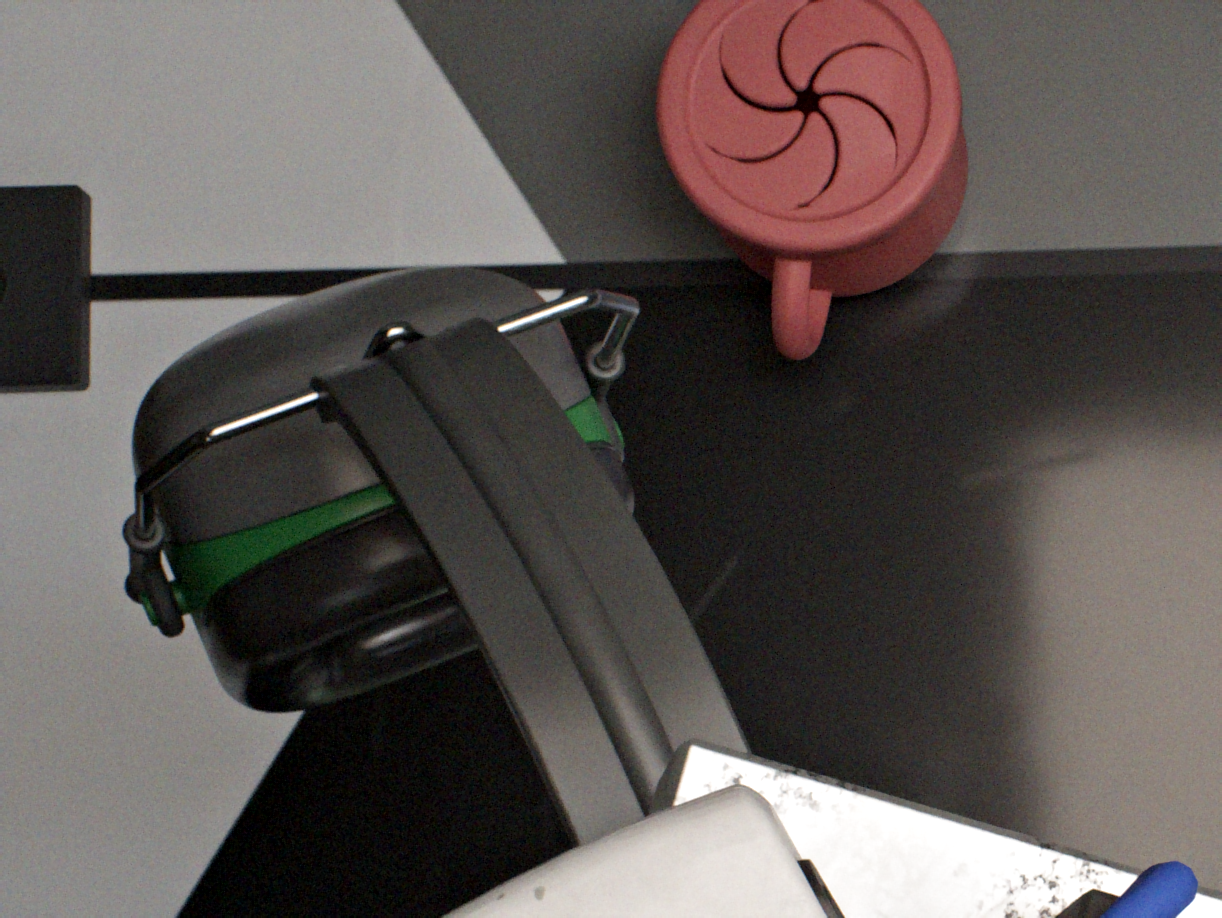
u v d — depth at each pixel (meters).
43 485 1.078
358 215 1.087
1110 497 1.072
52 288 1.073
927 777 1.063
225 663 0.669
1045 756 1.063
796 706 1.066
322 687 0.720
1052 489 1.073
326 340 0.651
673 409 1.078
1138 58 1.089
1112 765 1.062
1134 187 1.084
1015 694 1.065
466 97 1.091
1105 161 1.085
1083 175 1.084
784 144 1.003
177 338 1.083
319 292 0.684
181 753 1.067
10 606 1.074
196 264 1.086
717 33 1.007
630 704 0.547
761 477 1.075
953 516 1.072
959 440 1.075
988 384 1.077
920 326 1.080
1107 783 1.061
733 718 0.552
